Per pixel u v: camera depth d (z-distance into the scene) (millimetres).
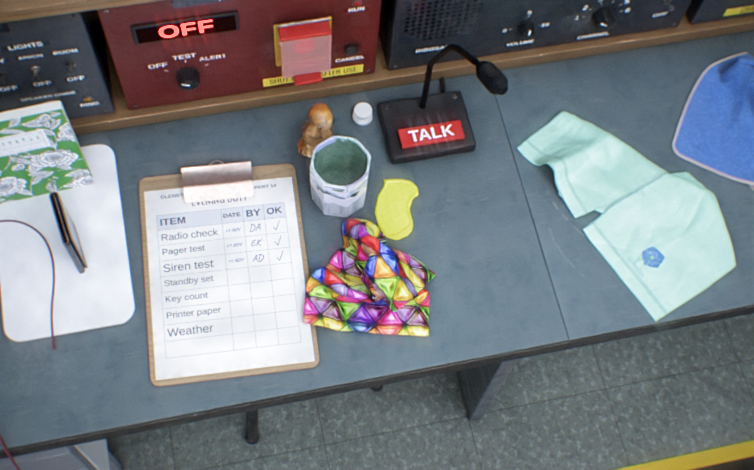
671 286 1486
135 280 1449
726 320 2291
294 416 2153
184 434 2126
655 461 2154
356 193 1448
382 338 1434
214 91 1523
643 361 2243
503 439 2157
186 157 1532
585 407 2194
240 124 1559
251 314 1433
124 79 1447
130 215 1489
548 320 1458
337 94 1585
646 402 2206
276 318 1433
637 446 2166
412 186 1530
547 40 1590
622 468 2144
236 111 1568
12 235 1462
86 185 1499
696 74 1639
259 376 1403
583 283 1484
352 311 1444
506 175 1548
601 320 1462
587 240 1511
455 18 1482
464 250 1495
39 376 1387
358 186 1431
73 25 1315
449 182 1538
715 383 2231
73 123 1514
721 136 1592
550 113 1595
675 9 1586
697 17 1622
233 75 1495
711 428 2190
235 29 1389
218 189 1497
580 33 1592
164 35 1368
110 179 1505
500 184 1541
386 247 1413
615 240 1509
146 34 1358
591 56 1642
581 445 2161
